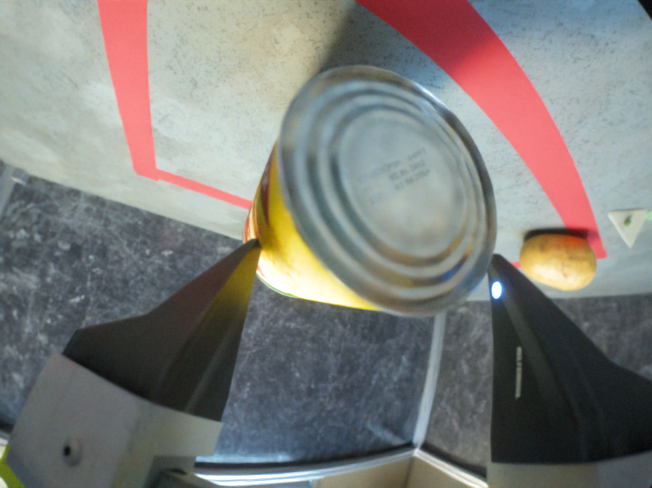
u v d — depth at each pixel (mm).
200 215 482
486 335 696
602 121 95
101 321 446
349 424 660
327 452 616
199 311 61
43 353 378
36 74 146
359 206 58
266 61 140
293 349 622
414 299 59
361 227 57
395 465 1550
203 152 261
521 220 241
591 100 88
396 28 101
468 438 613
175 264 533
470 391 676
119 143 260
